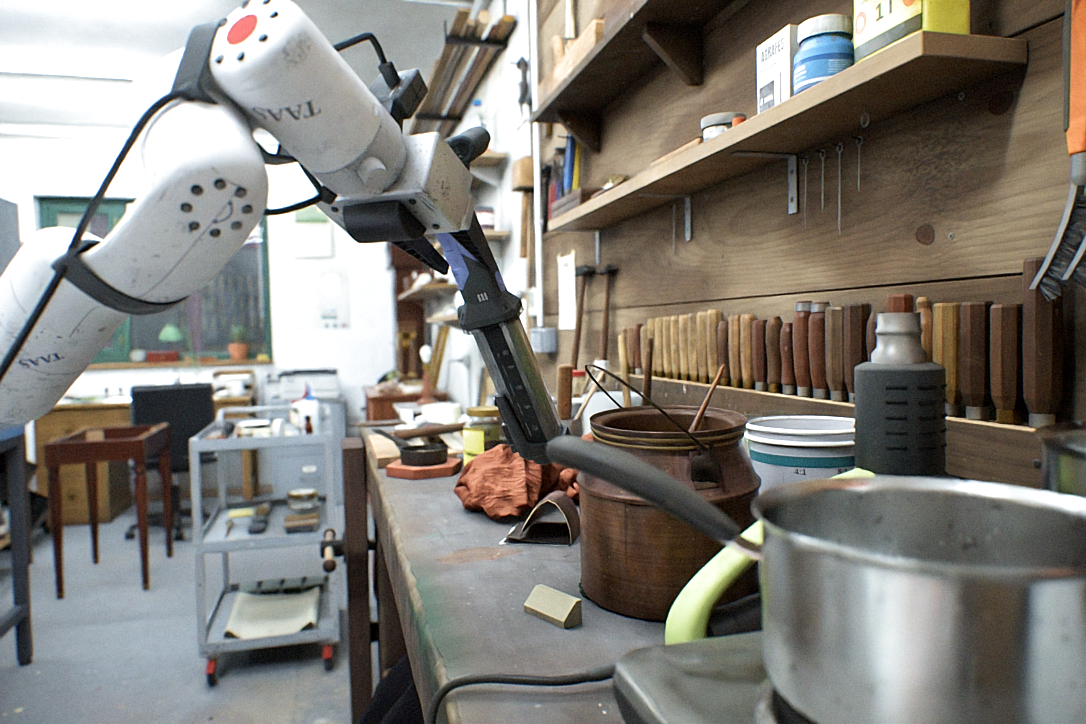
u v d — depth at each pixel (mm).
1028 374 729
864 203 1007
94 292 523
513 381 799
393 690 1642
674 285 1570
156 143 487
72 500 4817
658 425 850
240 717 2355
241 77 496
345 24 3636
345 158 567
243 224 516
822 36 913
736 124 1086
